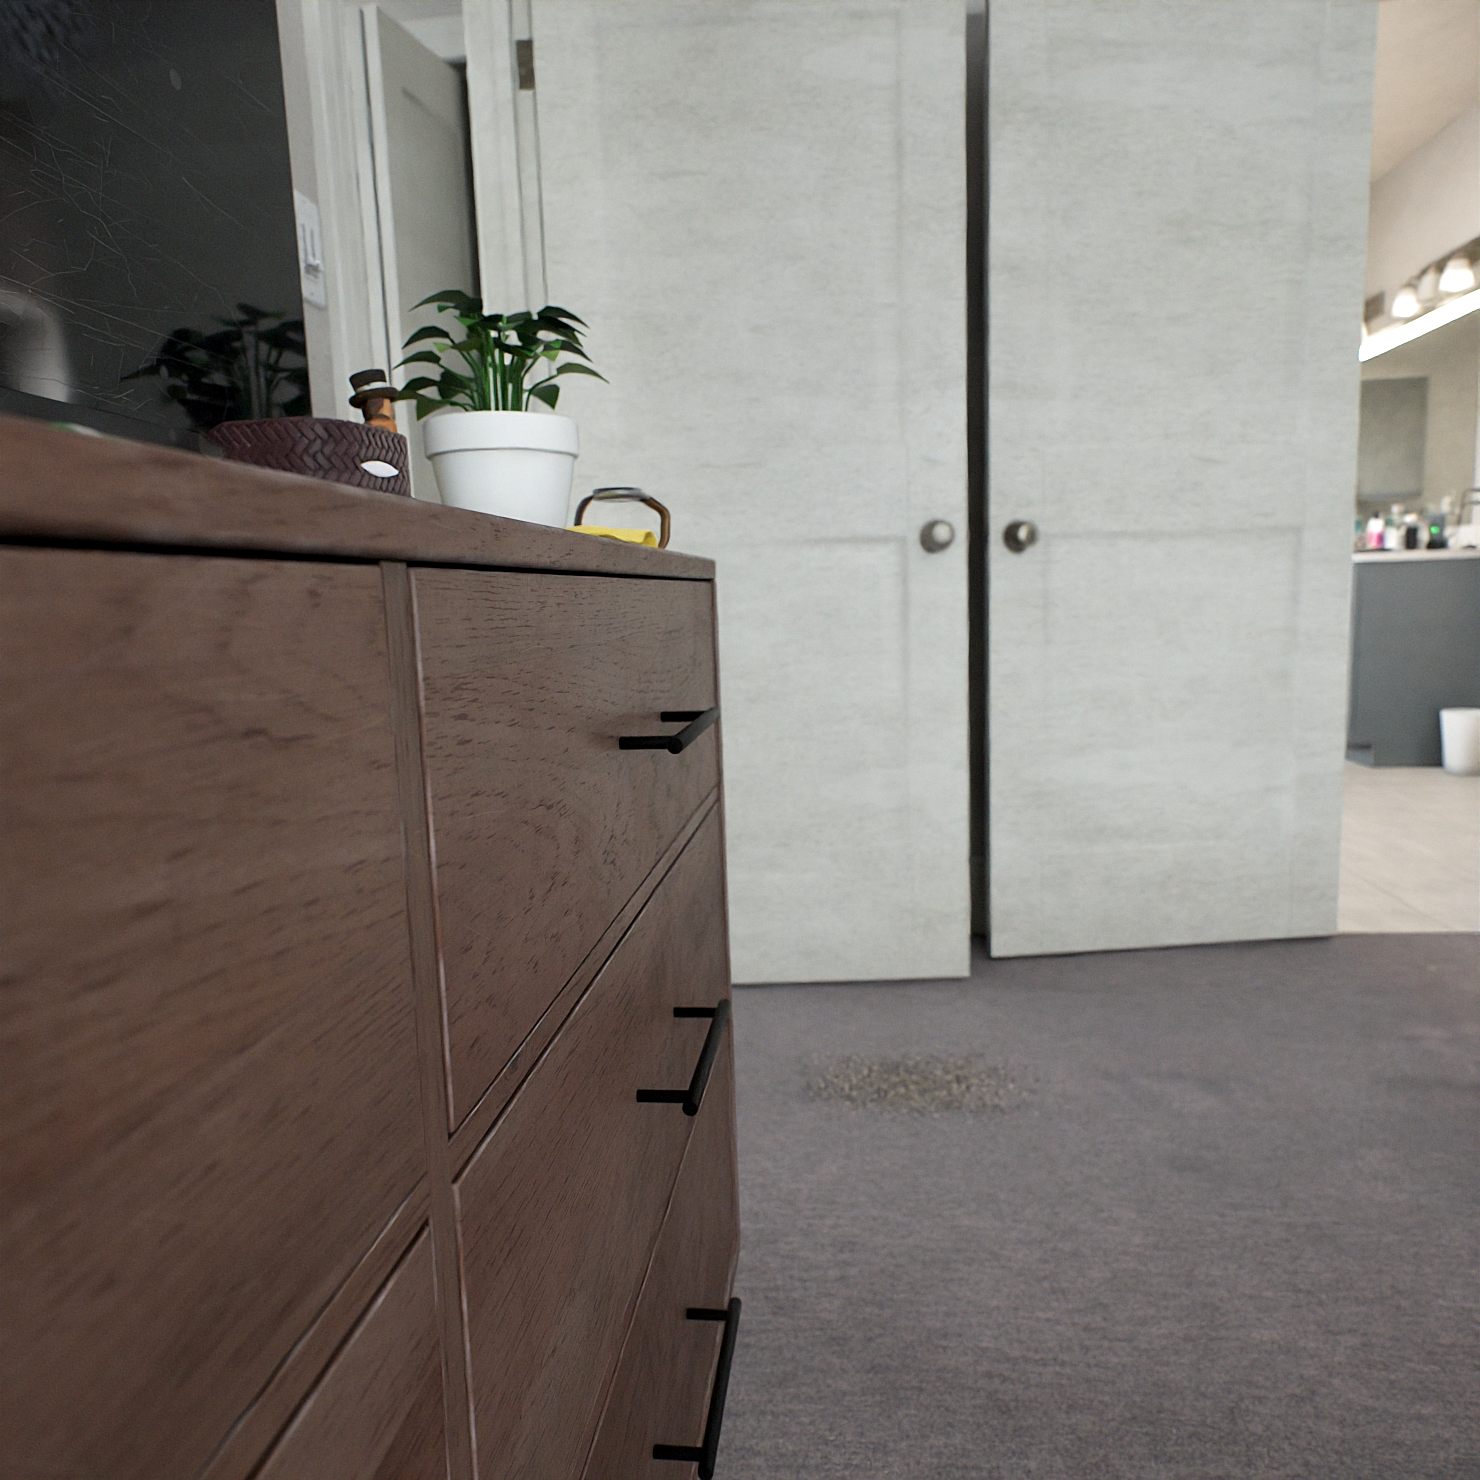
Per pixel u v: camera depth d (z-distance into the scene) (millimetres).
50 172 560
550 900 474
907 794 2157
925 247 2015
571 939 506
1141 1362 1127
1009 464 2181
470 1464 374
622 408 2065
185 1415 219
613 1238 577
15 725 178
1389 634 4408
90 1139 193
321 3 1192
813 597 2104
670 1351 731
